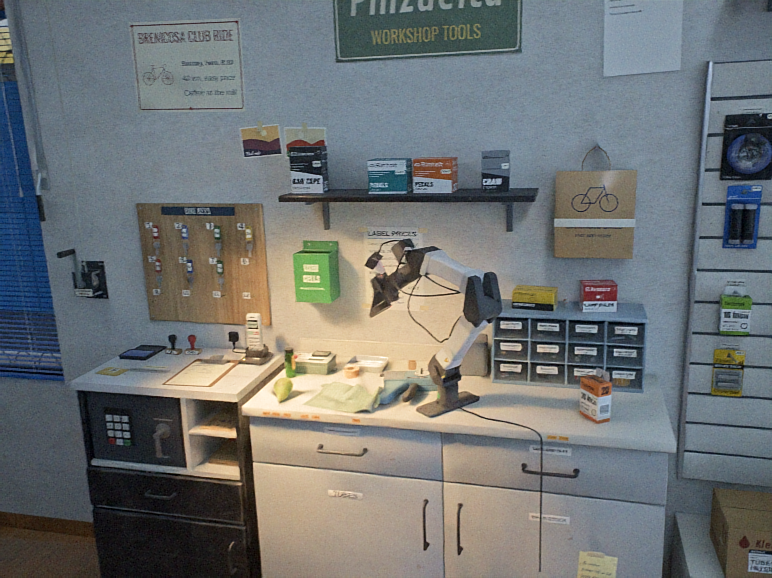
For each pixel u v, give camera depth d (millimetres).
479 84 2229
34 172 2733
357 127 2363
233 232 2558
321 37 2322
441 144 2305
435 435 2023
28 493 3143
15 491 3159
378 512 2134
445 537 2095
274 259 2561
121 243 2711
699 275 2170
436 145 2310
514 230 2311
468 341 1970
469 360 2315
